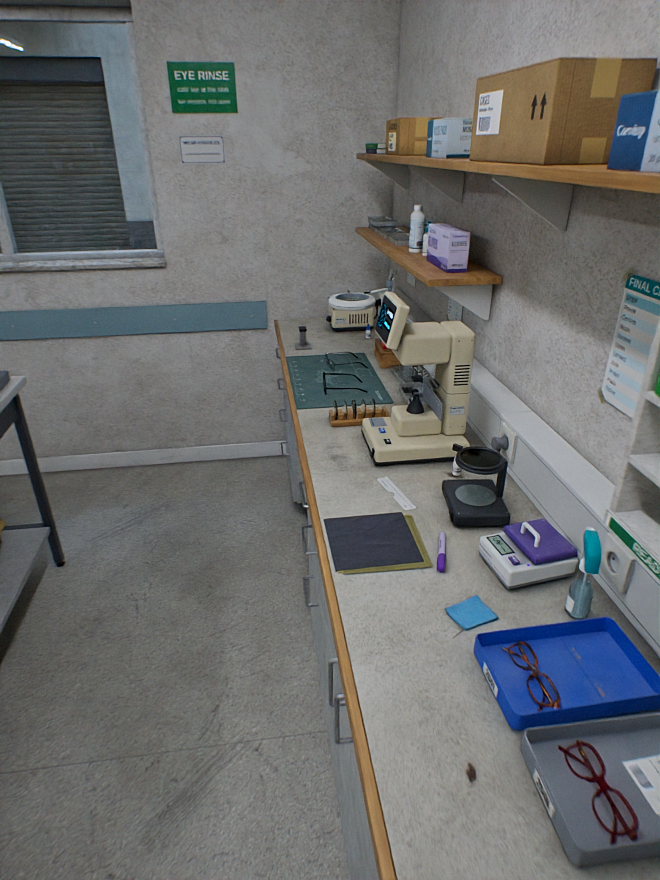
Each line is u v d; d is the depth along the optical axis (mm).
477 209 1883
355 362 2248
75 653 2156
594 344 1288
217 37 2531
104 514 2968
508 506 1413
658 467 733
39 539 2414
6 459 3301
